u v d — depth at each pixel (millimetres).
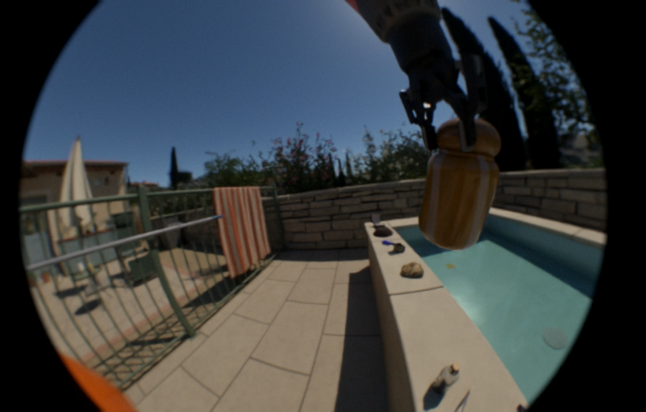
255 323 891
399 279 541
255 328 839
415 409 88
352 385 399
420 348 222
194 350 549
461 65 69
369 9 84
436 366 157
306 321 906
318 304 1086
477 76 60
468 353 142
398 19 77
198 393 280
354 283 1305
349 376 452
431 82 108
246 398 329
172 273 1610
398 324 325
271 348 671
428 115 161
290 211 2345
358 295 1118
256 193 1814
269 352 639
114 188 2126
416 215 1850
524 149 1480
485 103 72
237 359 560
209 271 1764
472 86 69
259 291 1327
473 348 145
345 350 622
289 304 1116
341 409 286
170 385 252
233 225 1325
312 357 601
